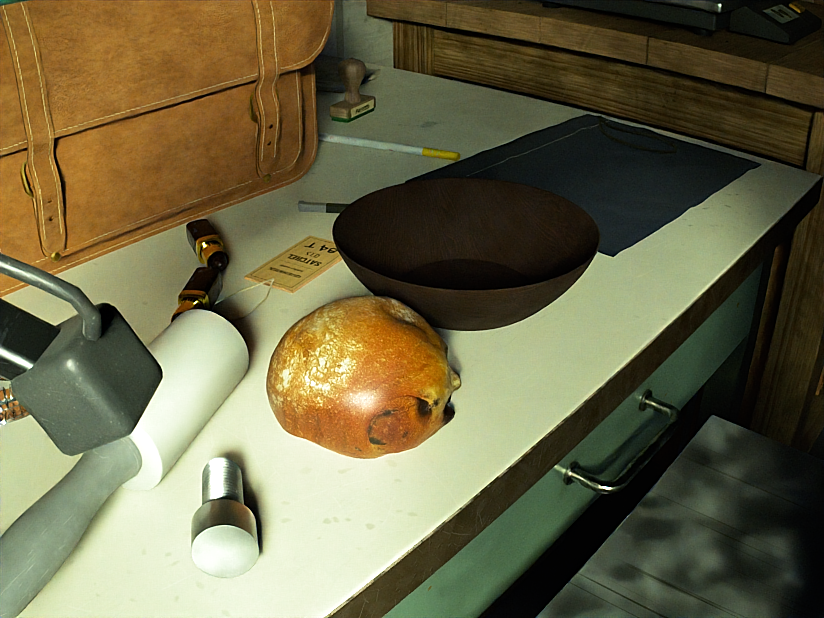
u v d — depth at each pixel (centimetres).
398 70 113.9
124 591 36.1
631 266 62.9
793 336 104.6
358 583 36.9
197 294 55.9
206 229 64.8
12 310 14.4
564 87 116.4
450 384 45.0
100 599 35.6
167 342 44.8
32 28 51.8
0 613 31.1
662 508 53.7
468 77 127.0
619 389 52.0
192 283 57.2
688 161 82.0
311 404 43.2
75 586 36.2
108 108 57.5
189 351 44.5
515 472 44.3
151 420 40.2
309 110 76.0
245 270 63.1
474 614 54.3
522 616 132.0
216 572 36.5
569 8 114.6
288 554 38.4
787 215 72.6
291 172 77.1
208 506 37.0
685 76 103.2
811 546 49.5
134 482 41.7
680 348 68.3
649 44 99.5
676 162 81.8
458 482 42.7
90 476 37.9
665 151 83.9
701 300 59.4
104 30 55.5
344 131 91.0
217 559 36.3
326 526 40.1
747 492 54.5
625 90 110.1
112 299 59.6
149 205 64.8
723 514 52.8
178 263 64.4
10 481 42.4
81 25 54.4
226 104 66.0
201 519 36.4
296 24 67.0
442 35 127.0
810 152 93.8
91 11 54.8
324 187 77.0
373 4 126.8
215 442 45.6
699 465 57.3
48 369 13.7
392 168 80.9
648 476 160.8
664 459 137.3
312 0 68.0
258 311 57.9
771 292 112.9
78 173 59.0
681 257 64.2
